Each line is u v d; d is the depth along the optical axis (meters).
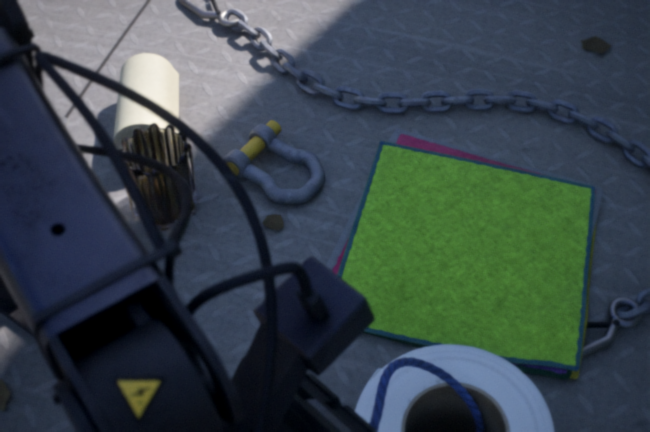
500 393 0.647
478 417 0.660
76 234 0.362
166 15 1.105
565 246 0.861
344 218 0.892
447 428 0.710
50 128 0.392
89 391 0.320
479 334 0.793
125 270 0.351
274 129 0.940
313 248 0.866
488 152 0.957
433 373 0.640
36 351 0.781
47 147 0.387
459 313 0.807
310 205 0.902
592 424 0.745
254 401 0.423
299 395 0.492
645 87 1.038
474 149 0.959
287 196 0.889
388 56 1.058
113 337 0.389
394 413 0.635
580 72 1.051
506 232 0.871
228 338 0.797
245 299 0.825
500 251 0.855
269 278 0.393
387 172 0.920
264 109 0.993
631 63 1.067
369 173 0.932
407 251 0.853
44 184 0.376
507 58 1.063
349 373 0.776
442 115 0.993
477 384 0.652
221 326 0.805
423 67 1.047
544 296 0.818
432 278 0.833
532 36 1.094
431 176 0.917
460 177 0.918
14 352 0.779
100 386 0.322
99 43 1.067
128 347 0.336
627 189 0.927
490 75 1.041
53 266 0.352
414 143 0.953
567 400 0.761
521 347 0.781
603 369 0.782
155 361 0.330
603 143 0.972
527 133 0.978
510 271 0.840
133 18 1.100
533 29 1.103
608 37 1.100
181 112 0.987
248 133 0.967
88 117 0.390
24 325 0.787
